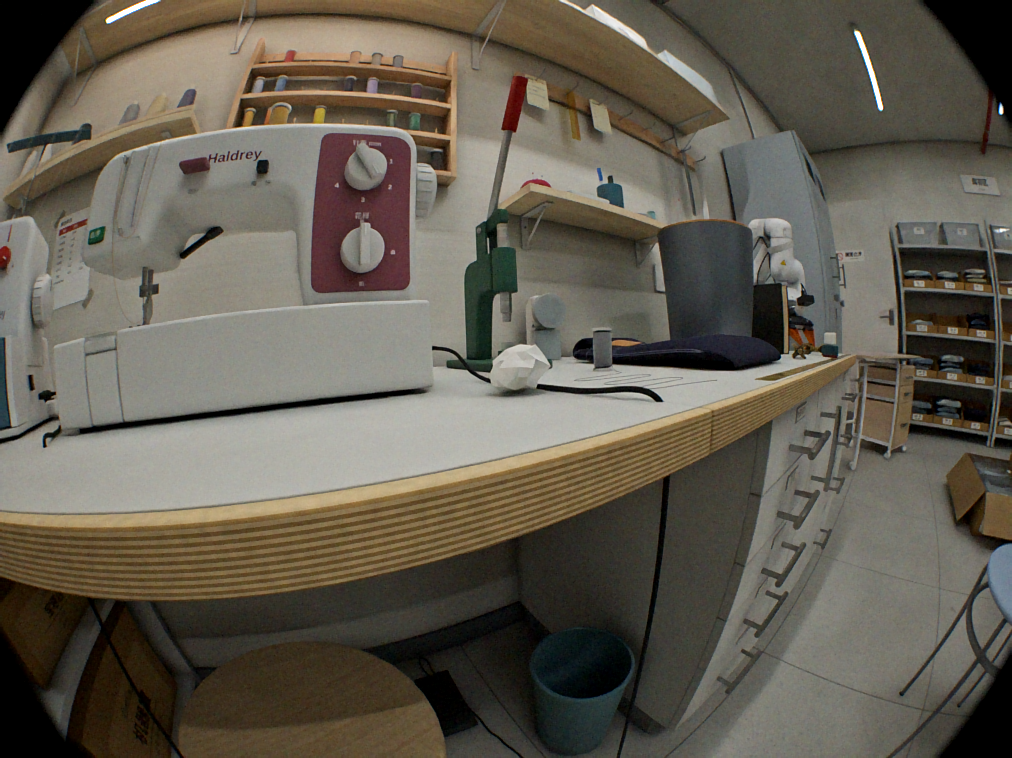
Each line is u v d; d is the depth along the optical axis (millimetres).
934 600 333
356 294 304
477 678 673
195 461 116
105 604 223
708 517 386
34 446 84
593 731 408
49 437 103
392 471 117
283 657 281
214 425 193
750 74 1523
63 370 124
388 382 295
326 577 89
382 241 291
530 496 124
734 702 459
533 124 773
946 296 1315
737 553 346
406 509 101
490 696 614
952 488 690
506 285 515
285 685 239
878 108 1047
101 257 157
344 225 288
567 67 803
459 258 720
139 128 246
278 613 564
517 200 682
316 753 163
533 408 222
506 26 613
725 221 608
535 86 724
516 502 121
